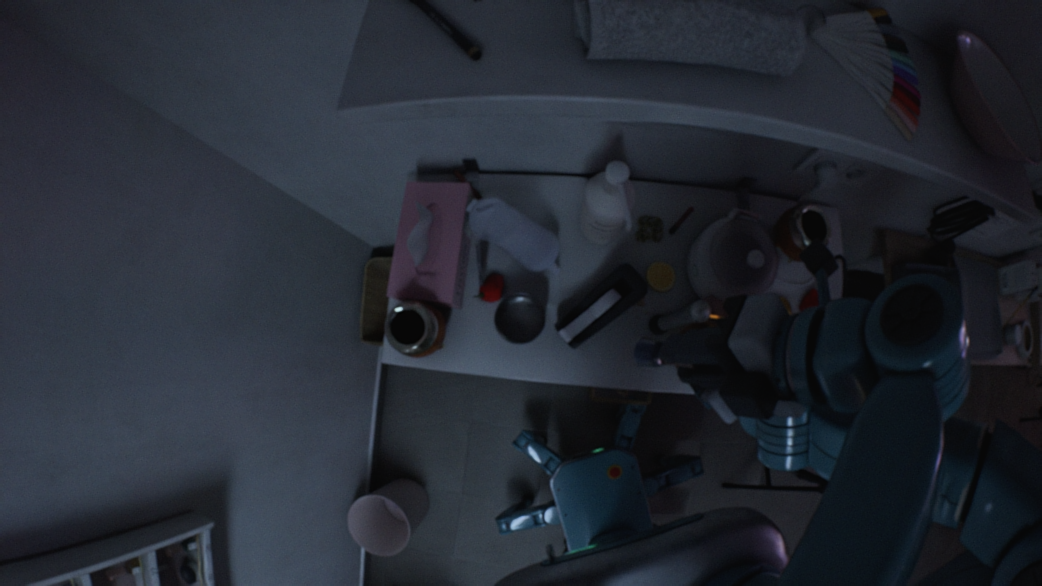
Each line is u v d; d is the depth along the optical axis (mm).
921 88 144
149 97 469
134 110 473
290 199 932
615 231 561
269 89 482
